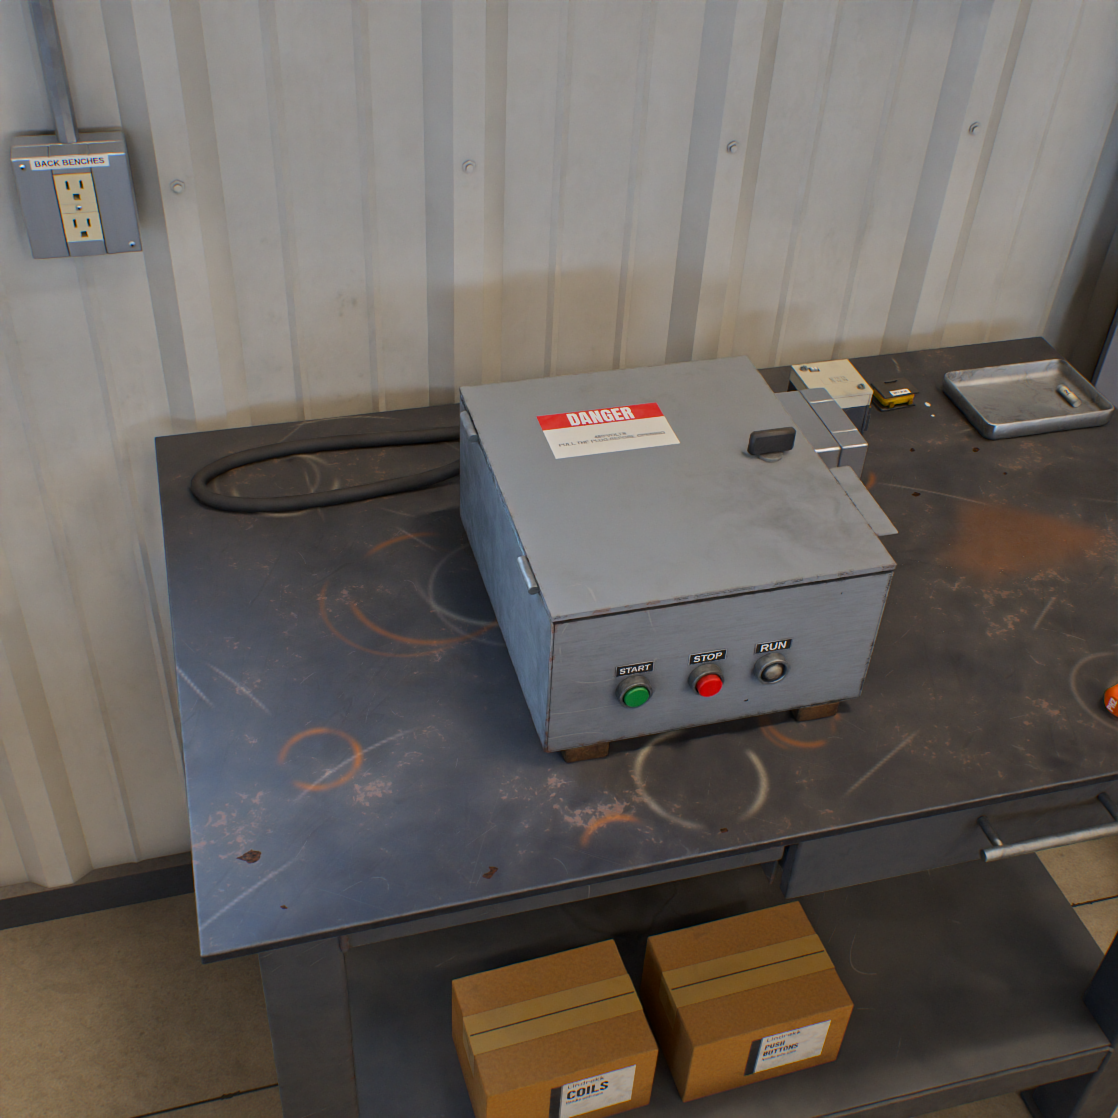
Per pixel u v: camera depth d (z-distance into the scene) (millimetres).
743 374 1357
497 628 1318
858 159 1613
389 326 1584
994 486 1536
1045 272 1799
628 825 1139
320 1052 1223
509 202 1526
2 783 1868
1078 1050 1679
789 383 1578
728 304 1678
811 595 1134
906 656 1314
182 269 1452
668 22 1444
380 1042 1643
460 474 1379
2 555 1639
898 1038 1679
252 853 1100
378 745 1195
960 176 1644
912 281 1735
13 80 1307
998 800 1187
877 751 1216
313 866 1093
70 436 1564
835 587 1135
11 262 1418
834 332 1768
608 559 1125
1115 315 1731
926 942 1788
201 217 1423
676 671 1149
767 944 1632
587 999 1564
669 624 1110
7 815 1916
